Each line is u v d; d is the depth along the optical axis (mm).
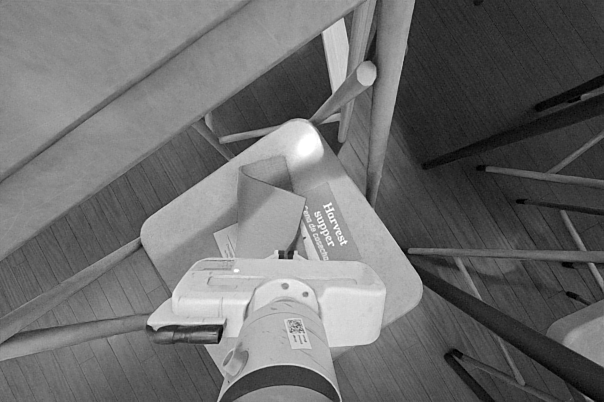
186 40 77
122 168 103
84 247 765
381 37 125
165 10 69
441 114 711
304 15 92
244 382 76
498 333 249
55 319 764
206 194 305
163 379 737
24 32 58
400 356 698
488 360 683
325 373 84
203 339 120
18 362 767
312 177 297
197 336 120
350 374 705
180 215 306
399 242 707
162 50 76
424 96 715
